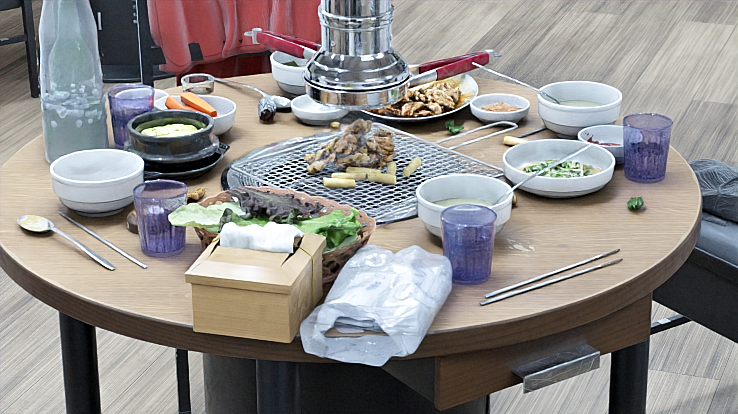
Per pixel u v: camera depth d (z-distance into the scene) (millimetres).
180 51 3635
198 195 2523
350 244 2260
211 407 2650
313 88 2516
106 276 2300
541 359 2274
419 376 2232
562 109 2699
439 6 6012
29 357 3703
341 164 2575
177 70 3651
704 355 3689
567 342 2293
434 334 2153
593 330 2313
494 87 2970
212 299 2130
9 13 5974
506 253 2357
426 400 2537
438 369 2189
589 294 2241
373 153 2596
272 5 3677
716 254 3100
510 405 3502
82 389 2788
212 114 2724
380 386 2499
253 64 3833
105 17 5291
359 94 2487
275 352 2154
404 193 2656
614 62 5451
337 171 2595
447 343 2162
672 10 5950
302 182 2555
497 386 2247
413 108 2787
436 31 5754
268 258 2130
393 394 2509
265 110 2806
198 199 2524
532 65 5430
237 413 2581
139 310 2209
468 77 2944
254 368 2527
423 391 2232
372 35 2486
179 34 3625
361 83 2482
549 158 2635
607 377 3604
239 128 2799
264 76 3031
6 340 3774
